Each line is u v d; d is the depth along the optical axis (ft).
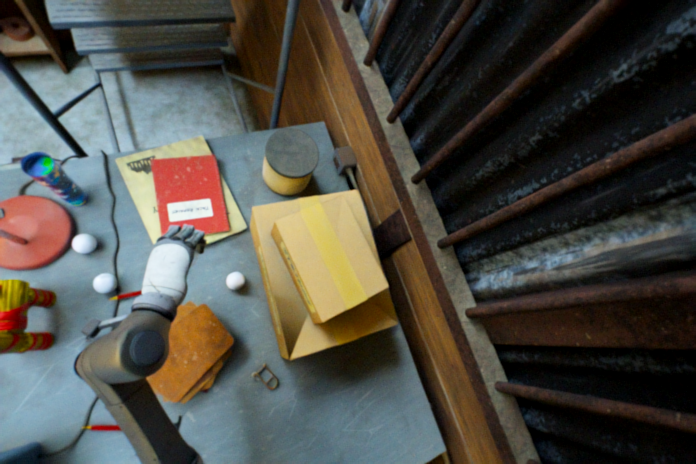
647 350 1.653
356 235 2.402
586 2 1.521
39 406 2.277
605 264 1.689
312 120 4.096
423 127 2.724
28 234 2.413
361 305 2.586
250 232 3.001
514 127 2.012
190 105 6.390
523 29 1.747
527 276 2.146
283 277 2.465
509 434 2.366
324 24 3.174
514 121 1.994
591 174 1.451
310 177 3.057
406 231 2.809
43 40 5.190
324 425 2.772
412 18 2.466
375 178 3.076
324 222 2.353
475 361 2.447
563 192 1.591
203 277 2.790
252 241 2.986
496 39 1.963
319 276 2.244
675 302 1.404
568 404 1.884
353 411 2.868
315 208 2.361
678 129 1.162
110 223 2.690
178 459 1.836
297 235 2.273
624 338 1.629
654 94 1.395
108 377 1.574
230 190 3.046
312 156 2.868
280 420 2.686
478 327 2.514
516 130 1.999
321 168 3.376
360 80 2.840
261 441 2.610
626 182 1.561
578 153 1.691
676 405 1.598
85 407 2.348
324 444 2.735
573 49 1.422
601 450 2.005
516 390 2.236
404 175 2.671
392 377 3.043
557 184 1.606
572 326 1.864
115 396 1.678
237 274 2.758
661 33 1.300
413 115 2.764
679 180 1.352
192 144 2.997
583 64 1.587
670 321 1.438
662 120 1.347
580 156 1.673
